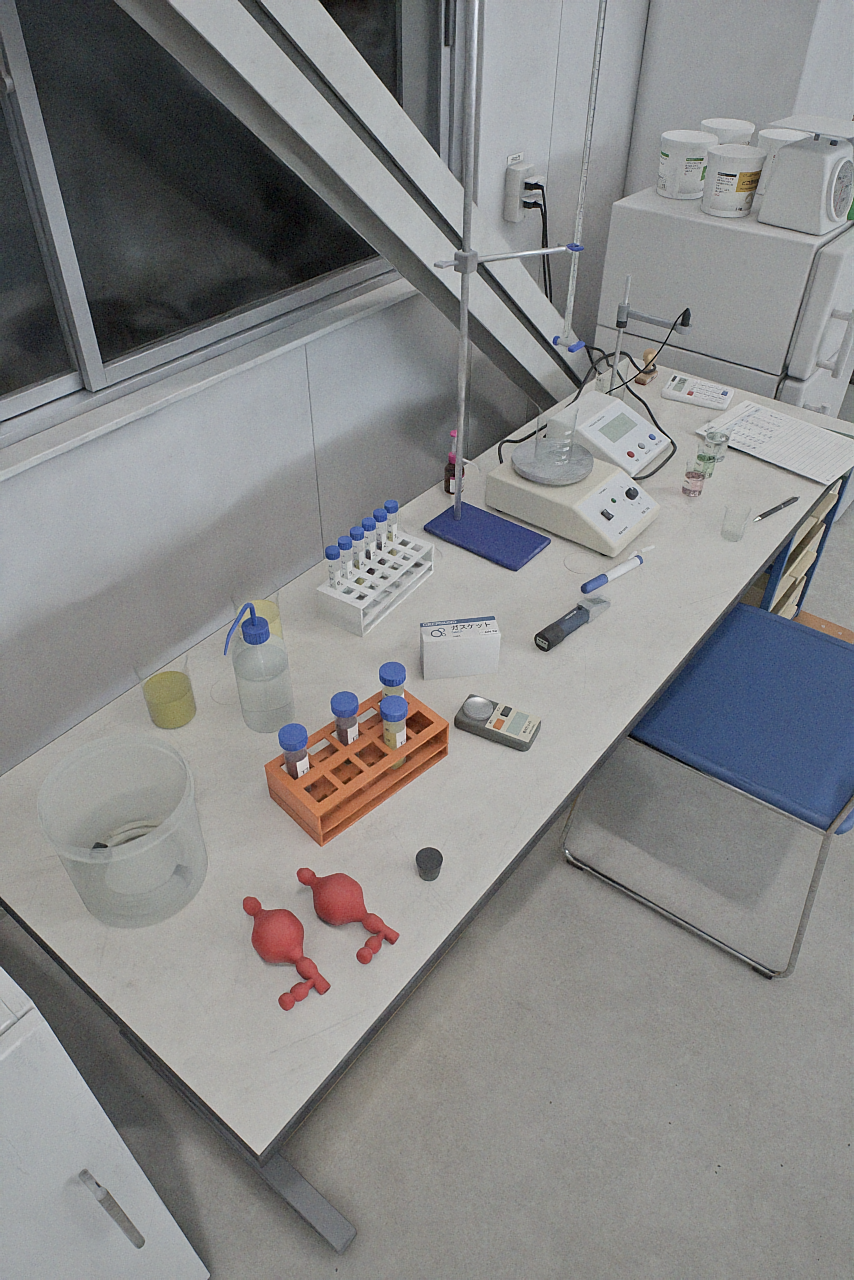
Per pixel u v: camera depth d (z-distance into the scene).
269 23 1.175
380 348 2.051
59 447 1.465
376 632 1.378
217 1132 1.462
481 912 1.807
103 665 1.780
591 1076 1.557
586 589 1.440
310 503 2.089
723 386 2.017
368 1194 1.415
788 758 1.537
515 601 1.437
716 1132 1.485
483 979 1.697
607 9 2.189
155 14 1.153
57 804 1.121
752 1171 1.439
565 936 1.766
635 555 1.535
